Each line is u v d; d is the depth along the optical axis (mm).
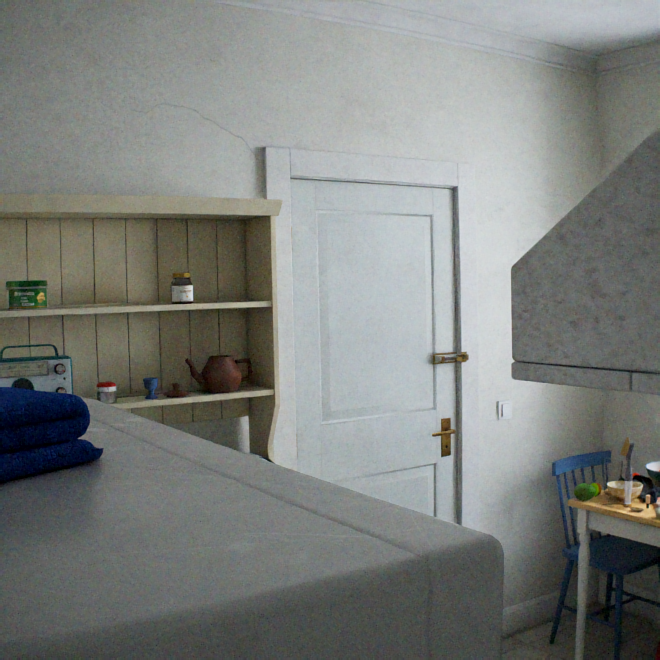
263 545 190
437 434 3363
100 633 140
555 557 3875
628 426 3895
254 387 2833
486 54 3531
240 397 2703
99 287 2619
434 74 3374
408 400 3353
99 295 2620
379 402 3275
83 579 166
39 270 2511
